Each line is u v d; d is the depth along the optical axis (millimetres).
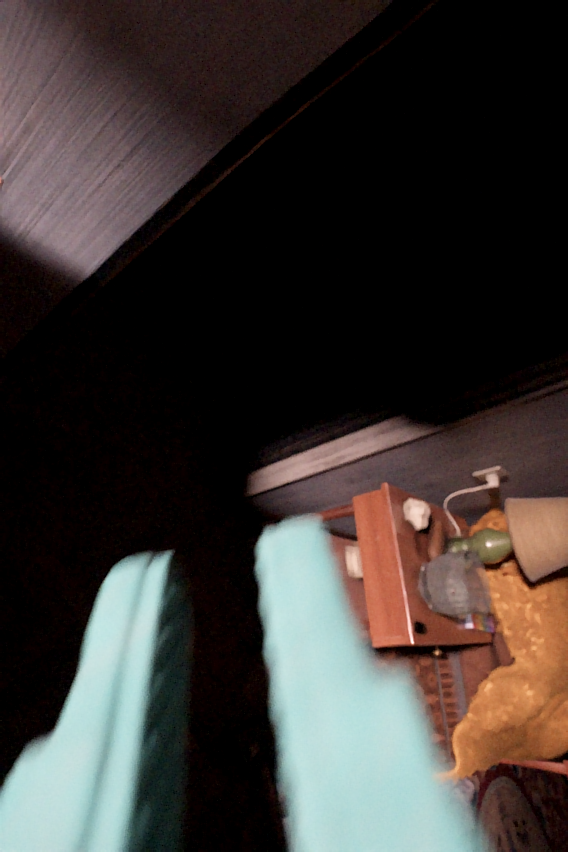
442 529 1443
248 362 2050
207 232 2146
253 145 521
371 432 1318
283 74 455
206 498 1593
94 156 518
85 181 545
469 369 1180
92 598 1186
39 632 1059
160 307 1739
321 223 2148
